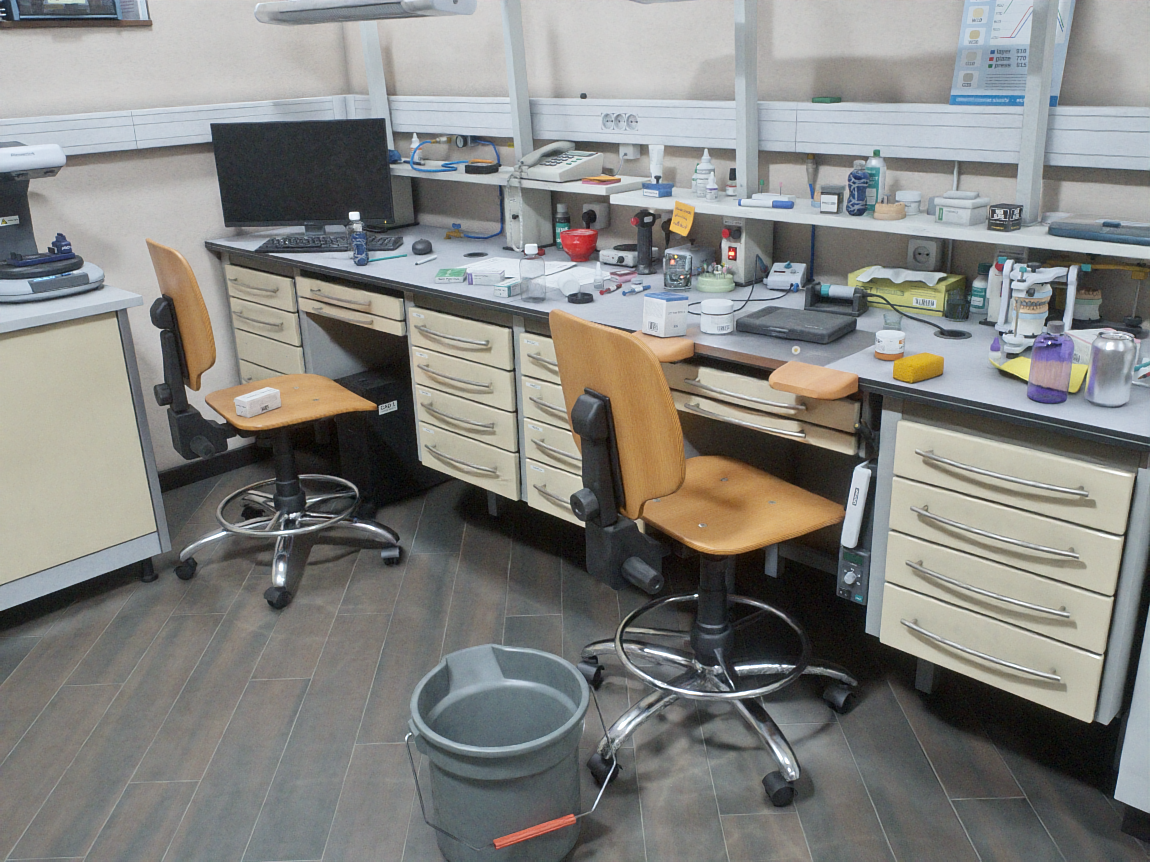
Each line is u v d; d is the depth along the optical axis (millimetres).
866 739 2224
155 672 2555
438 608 2802
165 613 2824
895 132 2332
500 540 3173
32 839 2021
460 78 3361
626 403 1831
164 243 3428
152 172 3349
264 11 3221
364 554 3115
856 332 2176
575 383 1966
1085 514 1699
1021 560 1799
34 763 2240
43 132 3039
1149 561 1748
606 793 2091
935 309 2279
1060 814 1994
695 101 2690
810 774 2125
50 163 2703
